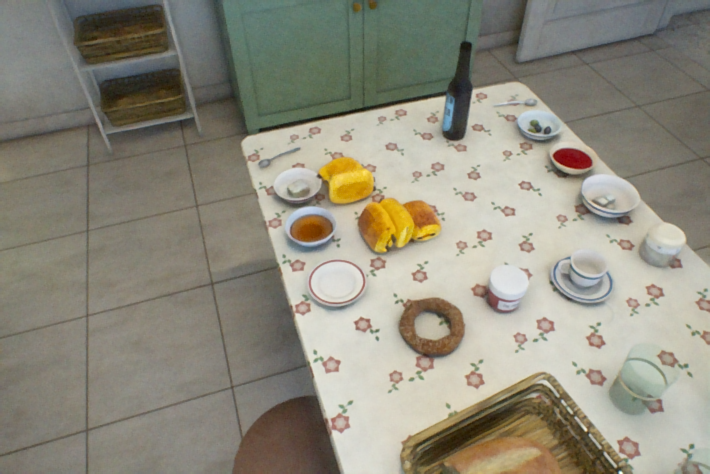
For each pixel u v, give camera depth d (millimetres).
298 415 1118
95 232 2137
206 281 1961
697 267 1002
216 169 2386
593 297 946
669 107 2648
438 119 1330
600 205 1087
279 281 1956
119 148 2499
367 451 783
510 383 851
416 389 847
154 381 1695
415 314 919
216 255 2045
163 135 2560
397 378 860
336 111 2525
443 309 926
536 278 991
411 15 2313
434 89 2614
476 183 1169
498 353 887
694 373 857
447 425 731
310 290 965
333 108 2508
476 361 878
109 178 2357
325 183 1150
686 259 1016
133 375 1710
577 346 894
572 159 1190
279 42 2212
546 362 875
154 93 2574
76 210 2225
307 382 1684
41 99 2480
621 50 3027
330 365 878
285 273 1009
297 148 1252
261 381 1689
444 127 1259
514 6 2925
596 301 938
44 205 2248
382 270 1010
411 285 985
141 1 2326
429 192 1153
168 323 1841
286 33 2195
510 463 694
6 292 1943
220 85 2701
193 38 2505
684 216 2143
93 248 2079
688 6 3284
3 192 2307
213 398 1652
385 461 772
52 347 1784
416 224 1042
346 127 1314
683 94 2721
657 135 2498
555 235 1063
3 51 2291
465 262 1020
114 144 2520
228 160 2427
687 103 2669
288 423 1107
